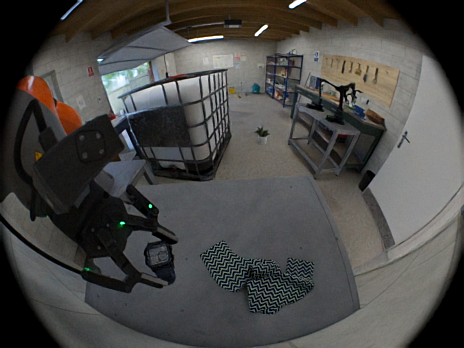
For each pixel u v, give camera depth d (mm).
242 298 217
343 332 93
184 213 360
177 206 376
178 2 787
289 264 258
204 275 252
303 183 421
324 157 1395
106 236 97
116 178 539
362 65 1017
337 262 242
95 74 1018
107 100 1519
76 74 649
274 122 2894
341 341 71
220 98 1490
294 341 132
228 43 3739
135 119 1101
